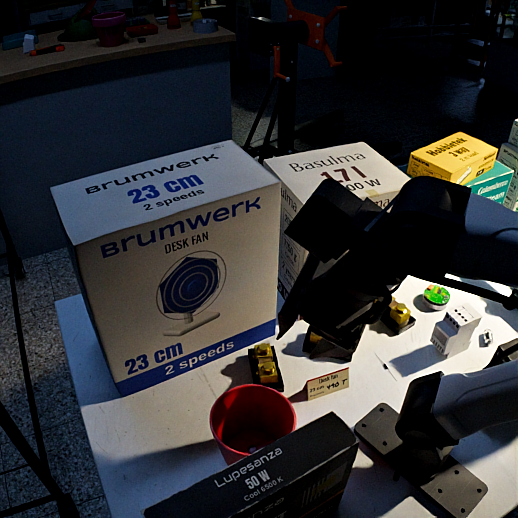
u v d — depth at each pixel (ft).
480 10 17.847
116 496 1.942
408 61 15.251
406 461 1.976
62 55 5.845
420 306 2.854
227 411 2.053
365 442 2.151
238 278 2.260
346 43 13.912
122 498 1.936
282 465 1.460
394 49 16.402
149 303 2.066
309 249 1.527
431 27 17.070
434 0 16.395
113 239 1.790
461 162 2.936
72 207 1.902
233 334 2.487
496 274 1.266
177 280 2.072
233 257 2.165
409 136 10.514
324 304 1.736
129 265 1.897
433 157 2.975
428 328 2.715
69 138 6.357
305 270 1.853
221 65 6.753
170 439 2.172
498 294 1.262
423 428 1.739
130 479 2.008
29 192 6.526
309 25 7.431
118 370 2.210
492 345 2.605
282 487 1.403
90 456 4.646
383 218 1.481
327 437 1.535
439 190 1.333
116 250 1.825
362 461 2.086
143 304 2.051
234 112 11.442
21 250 6.988
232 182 2.046
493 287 2.983
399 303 2.676
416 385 1.879
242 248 2.162
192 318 2.257
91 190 2.004
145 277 1.973
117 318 2.023
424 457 1.816
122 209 1.888
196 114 7.049
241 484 1.407
